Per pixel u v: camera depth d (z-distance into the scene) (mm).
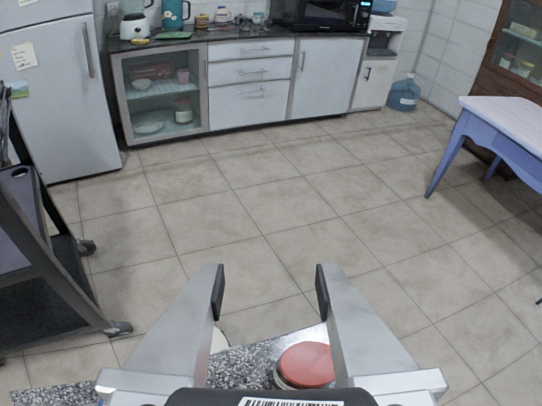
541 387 1165
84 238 1694
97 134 1827
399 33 2387
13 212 658
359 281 1633
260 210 1945
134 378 94
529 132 1432
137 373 96
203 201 1967
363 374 103
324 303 149
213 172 2162
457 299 1569
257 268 1655
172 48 1786
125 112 1986
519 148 1406
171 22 1887
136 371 98
